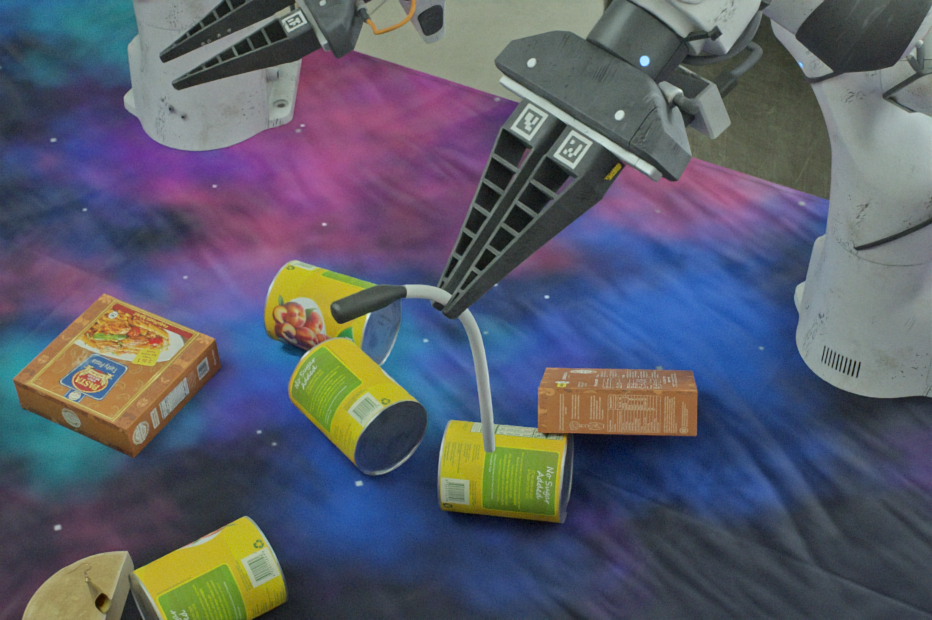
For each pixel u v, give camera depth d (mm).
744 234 1775
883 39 1089
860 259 1533
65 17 2116
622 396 1480
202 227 1826
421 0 1604
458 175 1865
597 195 1034
